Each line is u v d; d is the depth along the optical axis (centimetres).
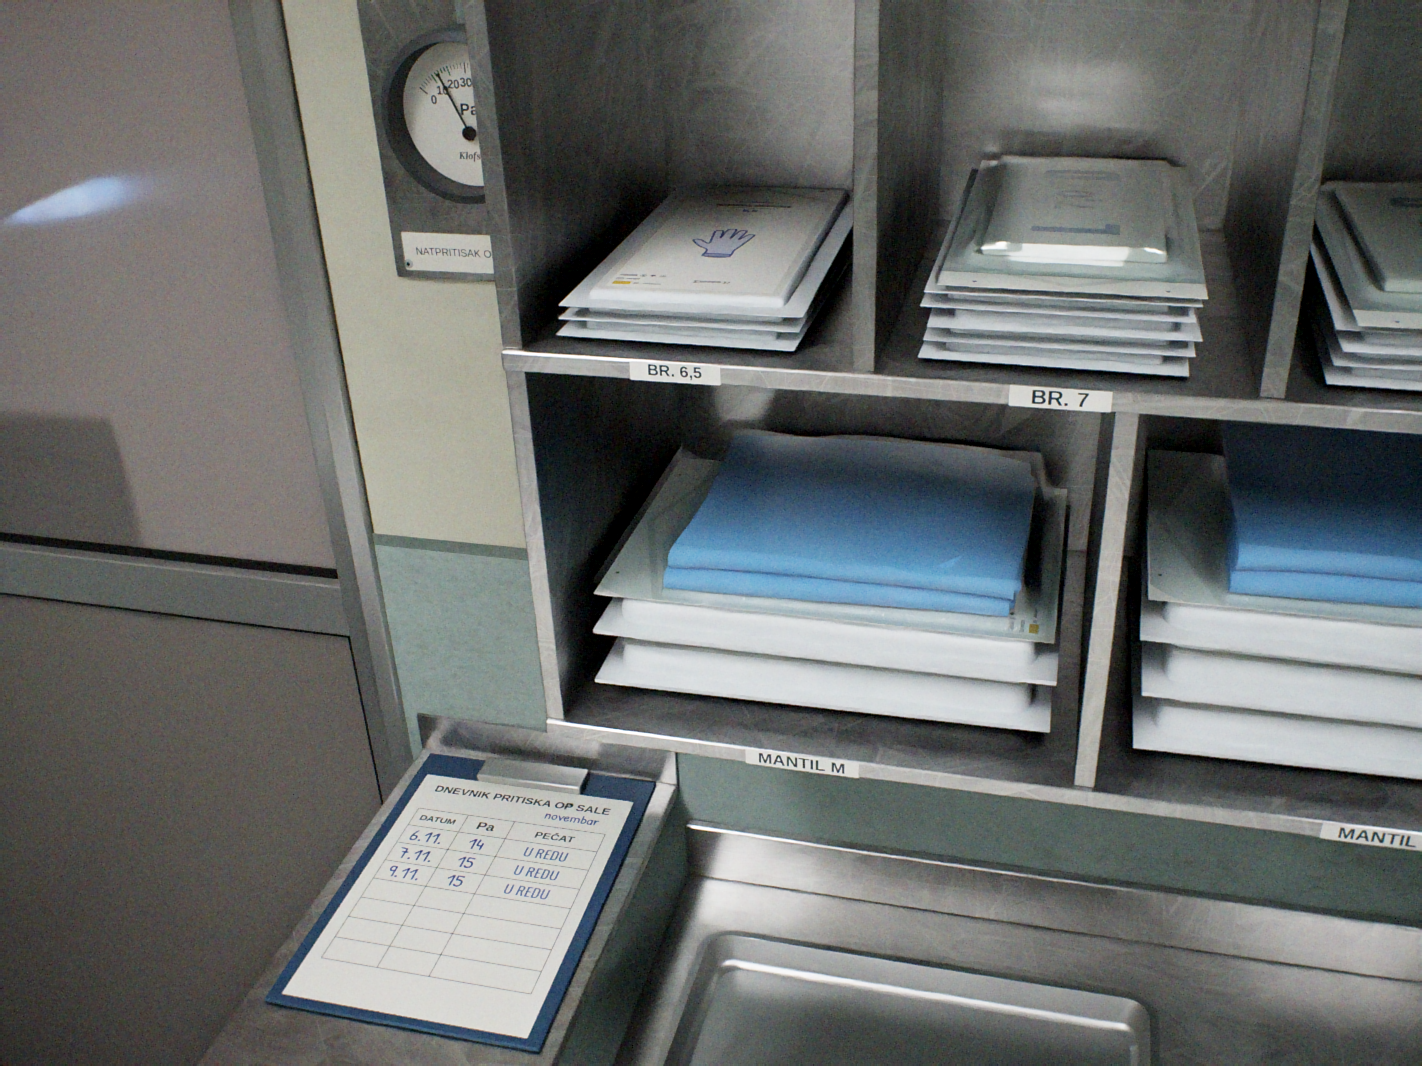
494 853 116.9
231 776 159.2
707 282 75.3
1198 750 79.0
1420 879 110.2
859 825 122.2
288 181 105.1
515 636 121.9
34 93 123.1
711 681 86.9
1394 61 82.4
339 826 158.6
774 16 90.5
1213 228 89.8
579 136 80.2
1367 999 112.4
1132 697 83.8
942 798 118.5
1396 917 112.5
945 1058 108.7
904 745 83.4
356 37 99.0
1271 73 71.5
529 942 107.6
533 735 126.3
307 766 155.1
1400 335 65.4
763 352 73.2
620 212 88.5
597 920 110.1
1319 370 68.6
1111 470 69.6
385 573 122.2
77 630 154.2
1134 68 86.4
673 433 105.1
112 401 137.8
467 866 115.5
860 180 65.8
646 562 89.5
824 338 74.8
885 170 67.8
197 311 130.0
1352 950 113.7
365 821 157.0
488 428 112.2
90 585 148.3
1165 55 85.5
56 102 122.9
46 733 164.2
